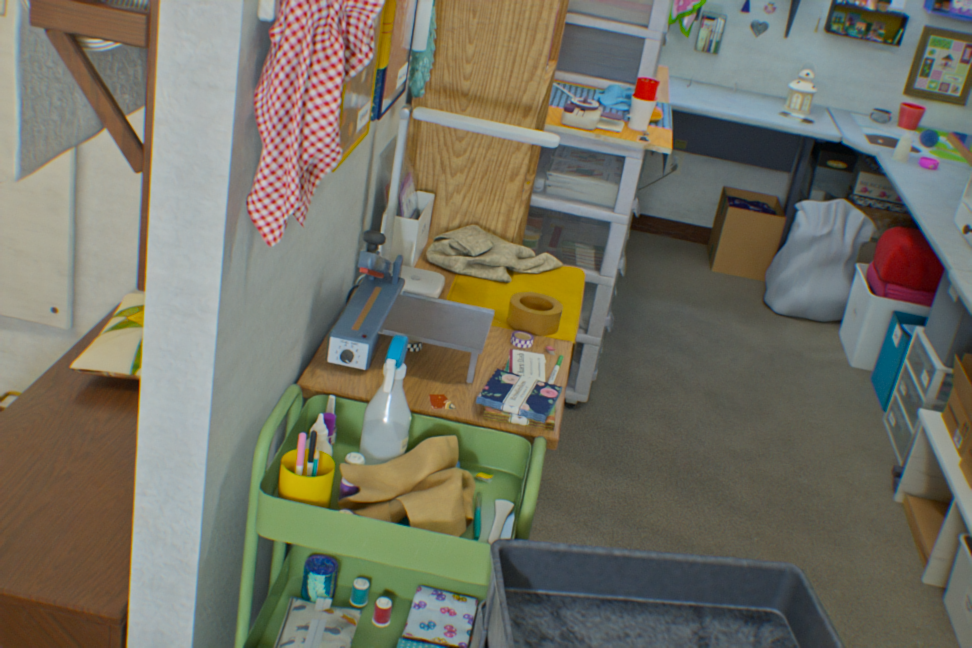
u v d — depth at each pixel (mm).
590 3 3861
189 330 1576
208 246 1524
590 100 3522
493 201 2818
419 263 2682
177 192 1500
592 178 3535
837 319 4860
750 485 3555
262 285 1767
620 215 3497
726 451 3722
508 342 2383
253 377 1830
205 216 1508
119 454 2255
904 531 3462
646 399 3956
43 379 2457
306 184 1636
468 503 1893
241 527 1962
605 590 1651
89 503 2101
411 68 2526
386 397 1975
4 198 2837
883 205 4968
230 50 1418
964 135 3880
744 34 5108
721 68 5177
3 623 1899
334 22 1482
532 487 1763
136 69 2028
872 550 3339
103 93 1541
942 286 3824
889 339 4268
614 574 1642
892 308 4366
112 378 2507
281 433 2128
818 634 1577
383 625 2087
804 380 4306
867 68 5099
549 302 2485
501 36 2662
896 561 3308
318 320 2254
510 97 2714
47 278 2908
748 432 3863
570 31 3899
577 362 3747
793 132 4726
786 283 4789
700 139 5236
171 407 1627
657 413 3877
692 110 4742
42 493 2105
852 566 3248
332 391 2082
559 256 3670
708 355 4365
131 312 2606
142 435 1651
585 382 3728
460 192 2819
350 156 2234
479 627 1603
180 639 1788
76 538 2007
